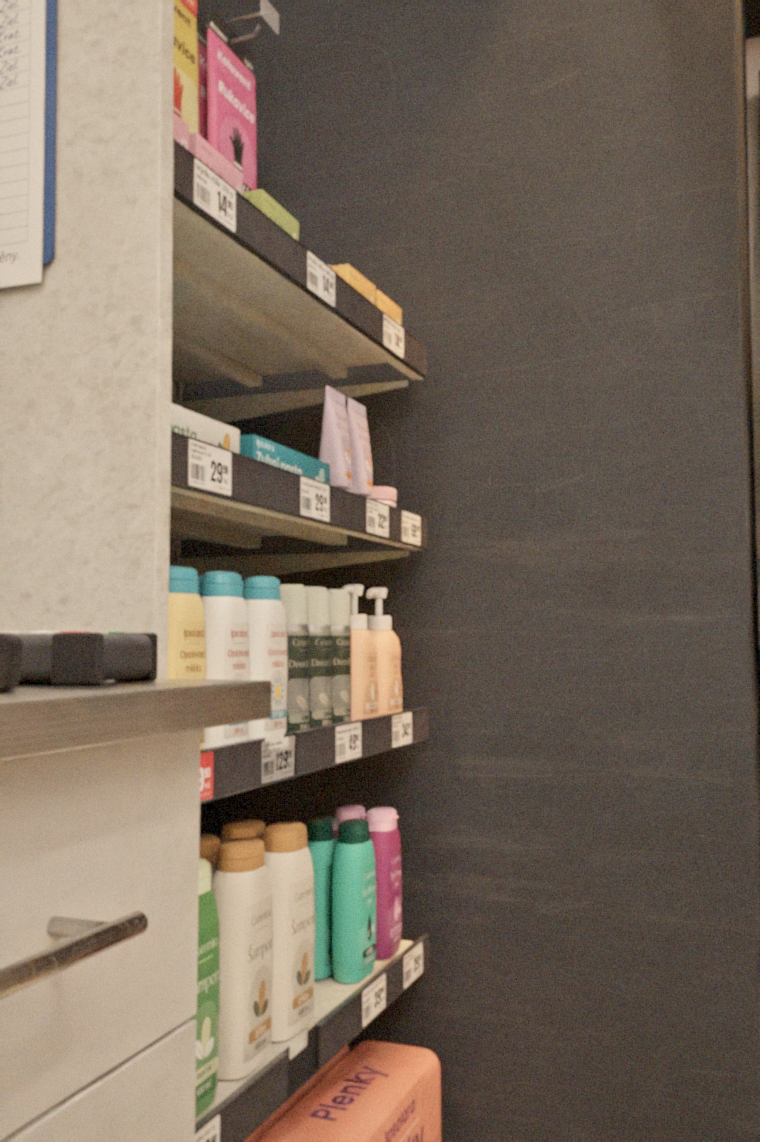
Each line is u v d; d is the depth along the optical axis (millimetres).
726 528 1345
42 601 769
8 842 508
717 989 1313
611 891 1366
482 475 1465
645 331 1398
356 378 1544
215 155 973
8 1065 505
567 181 1450
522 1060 1393
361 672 1286
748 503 1465
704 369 1368
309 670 1168
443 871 1448
